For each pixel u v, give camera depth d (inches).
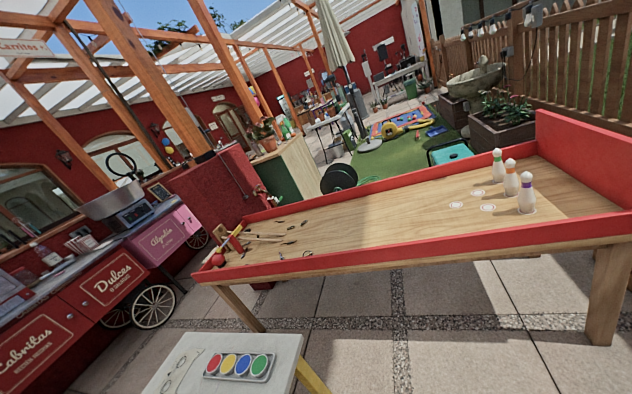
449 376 36.26
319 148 214.54
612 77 49.48
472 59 125.58
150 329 74.71
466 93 93.51
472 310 43.02
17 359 51.80
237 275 43.03
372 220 41.94
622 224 22.04
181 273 107.29
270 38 262.19
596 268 27.79
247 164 74.23
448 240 27.72
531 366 33.46
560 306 38.11
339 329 50.75
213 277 45.51
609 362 30.76
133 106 290.12
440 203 38.15
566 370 31.73
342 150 161.32
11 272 64.85
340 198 52.84
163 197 106.57
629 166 22.74
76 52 101.73
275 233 51.27
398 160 116.38
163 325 78.39
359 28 422.12
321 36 390.17
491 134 71.79
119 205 77.97
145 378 61.55
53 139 217.10
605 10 46.04
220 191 61.51
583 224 22.91
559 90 66.19
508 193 32.89
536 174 34.73
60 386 69.80
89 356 76.70
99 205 74.65
